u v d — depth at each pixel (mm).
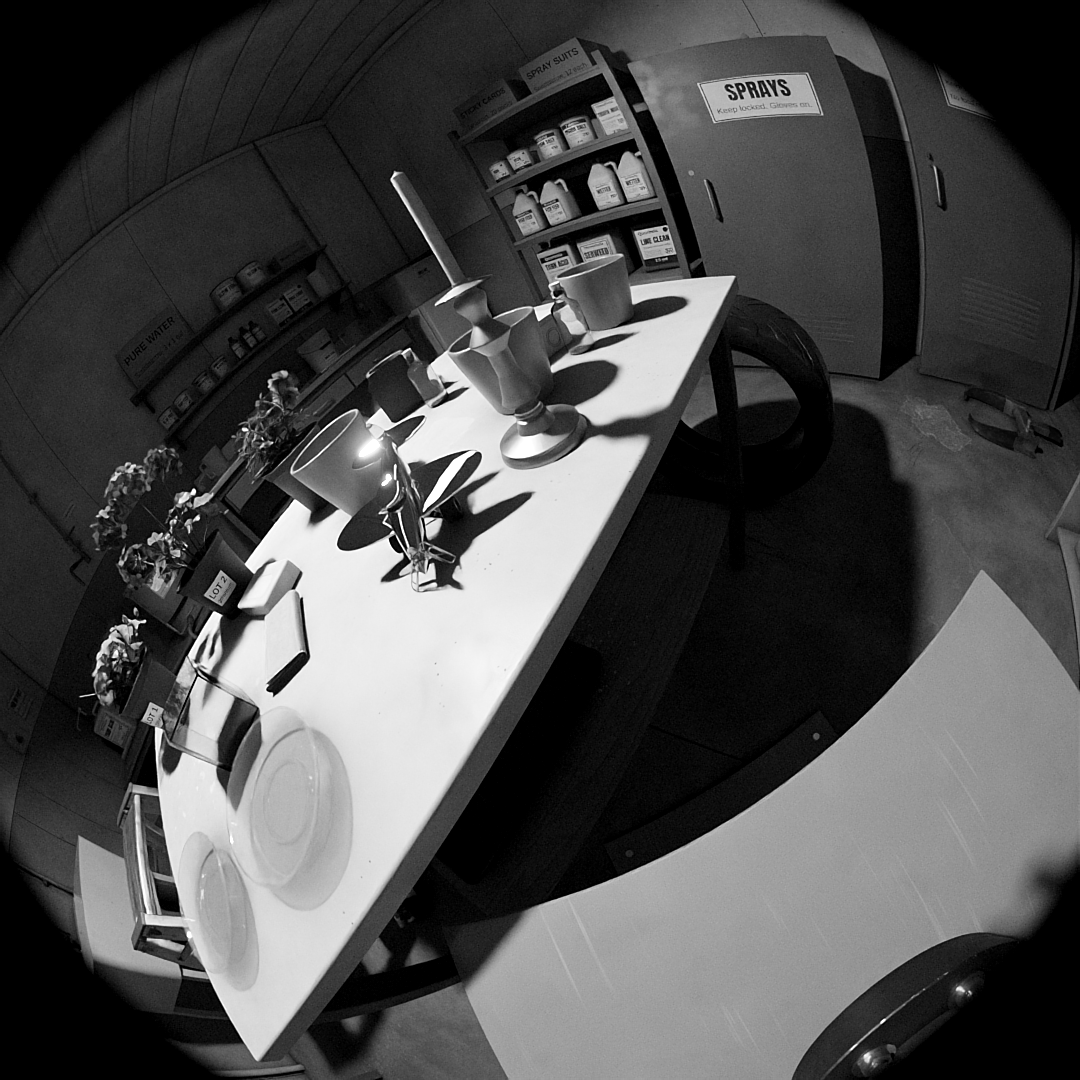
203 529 1805
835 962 77
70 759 645
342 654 279
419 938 661
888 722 157
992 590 150
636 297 550
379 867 153
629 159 1035
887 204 723
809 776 166
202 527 1797
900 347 1263
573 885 685
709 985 102
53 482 813
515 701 209
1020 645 115
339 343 2277
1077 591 298
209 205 1056
